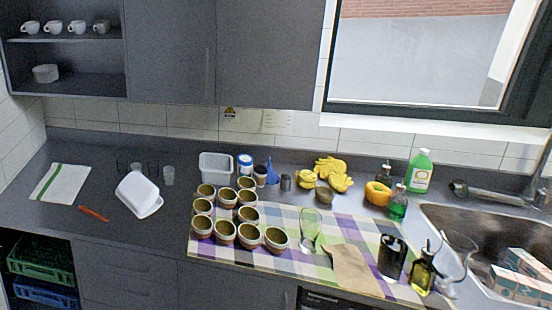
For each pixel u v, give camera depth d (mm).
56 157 2025
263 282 1259
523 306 1122
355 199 1532
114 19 1788
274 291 1258
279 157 1796
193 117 1880
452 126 1611
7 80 1760
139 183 1586
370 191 1488
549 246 1398
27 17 1907
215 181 1712
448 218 1493
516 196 1476
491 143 1510
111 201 1637
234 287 1310
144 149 2031
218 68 1408
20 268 1917
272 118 1745
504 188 1545
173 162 1888
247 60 1361
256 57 1346
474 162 1556
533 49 1476
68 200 1658
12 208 1646
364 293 1154
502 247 1474
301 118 1705
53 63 2000
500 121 1596
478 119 1616
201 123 1879
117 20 1785
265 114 1749
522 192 1518
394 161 1632
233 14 1313
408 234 1355
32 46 1965
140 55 1489
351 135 1664
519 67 1514
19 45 1835
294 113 1703
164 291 1433
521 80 1524
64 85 1797
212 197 1524
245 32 1324
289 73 1331
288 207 1512
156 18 1409
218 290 1340
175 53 1439
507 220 1432
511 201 1463
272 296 1270
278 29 1284
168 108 1905
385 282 1185
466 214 1467
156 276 1415
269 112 1738
